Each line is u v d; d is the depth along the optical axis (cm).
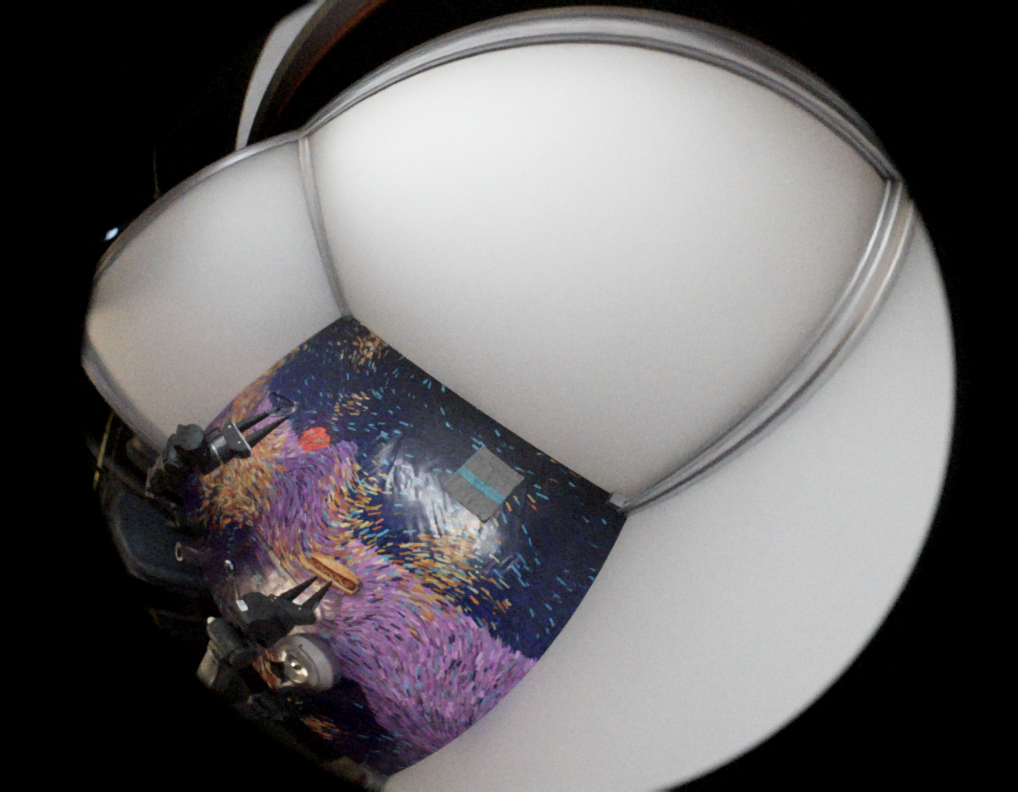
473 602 44.9
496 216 34.7
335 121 32.9
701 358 29.7
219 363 56.4
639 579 33.7
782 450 19.9
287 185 49.1
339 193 52.5
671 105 12.4
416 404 79.1
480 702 26.5
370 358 89.9
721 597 15.2
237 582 28.0
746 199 14.9
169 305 27.2
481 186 32.2
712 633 12.1
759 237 16.4
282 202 51.8
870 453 6.3
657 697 9.3
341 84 106.3
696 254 22.6
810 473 13.5
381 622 37.4
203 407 52.7
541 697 21.7
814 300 15.0
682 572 25.0
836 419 12.2
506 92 19.3
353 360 88.4
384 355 91.5
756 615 9.3
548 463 70.8
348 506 55.1
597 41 9.3
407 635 36.6
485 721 20.9
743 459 27.8
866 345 9.0
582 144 21.1
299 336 89.4
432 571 48.6
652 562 34.3
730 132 10.9
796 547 10.5
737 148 11.7
